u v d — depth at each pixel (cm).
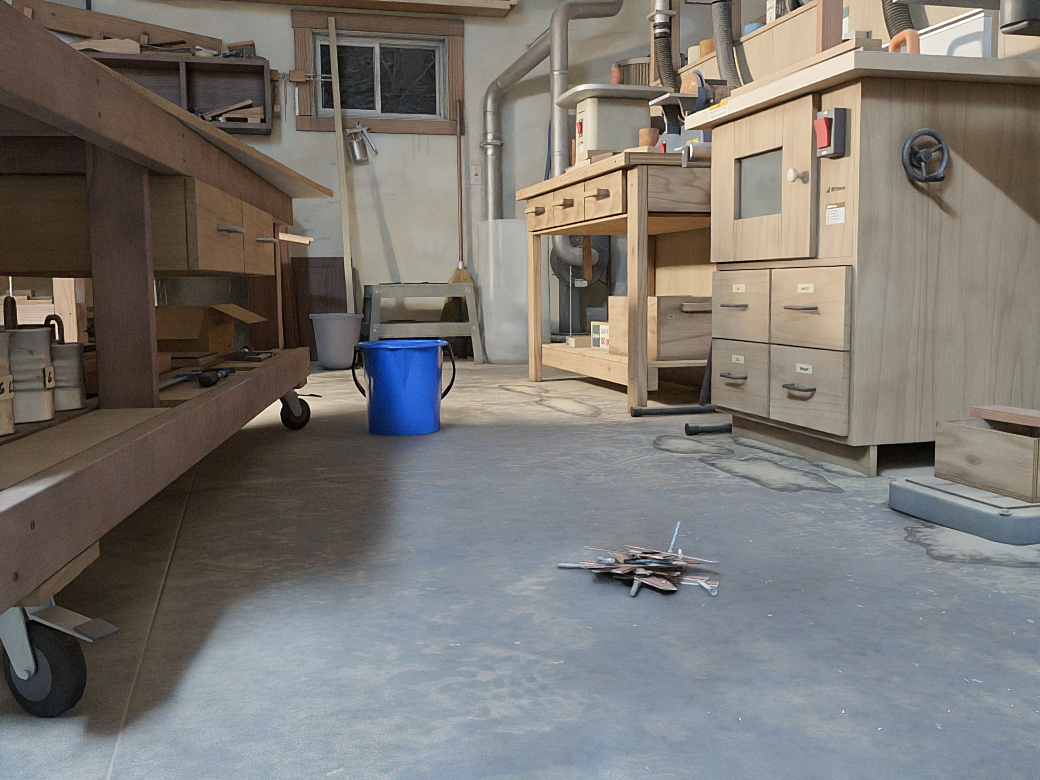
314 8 594.4
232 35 584.0
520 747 94.4
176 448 147.8
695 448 263.2
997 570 150.4
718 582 145.4
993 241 224.5
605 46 643.0
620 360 357.4
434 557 161.1
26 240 172.2
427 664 115.4
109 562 160.3
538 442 278.5
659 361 344.5
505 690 107.7
